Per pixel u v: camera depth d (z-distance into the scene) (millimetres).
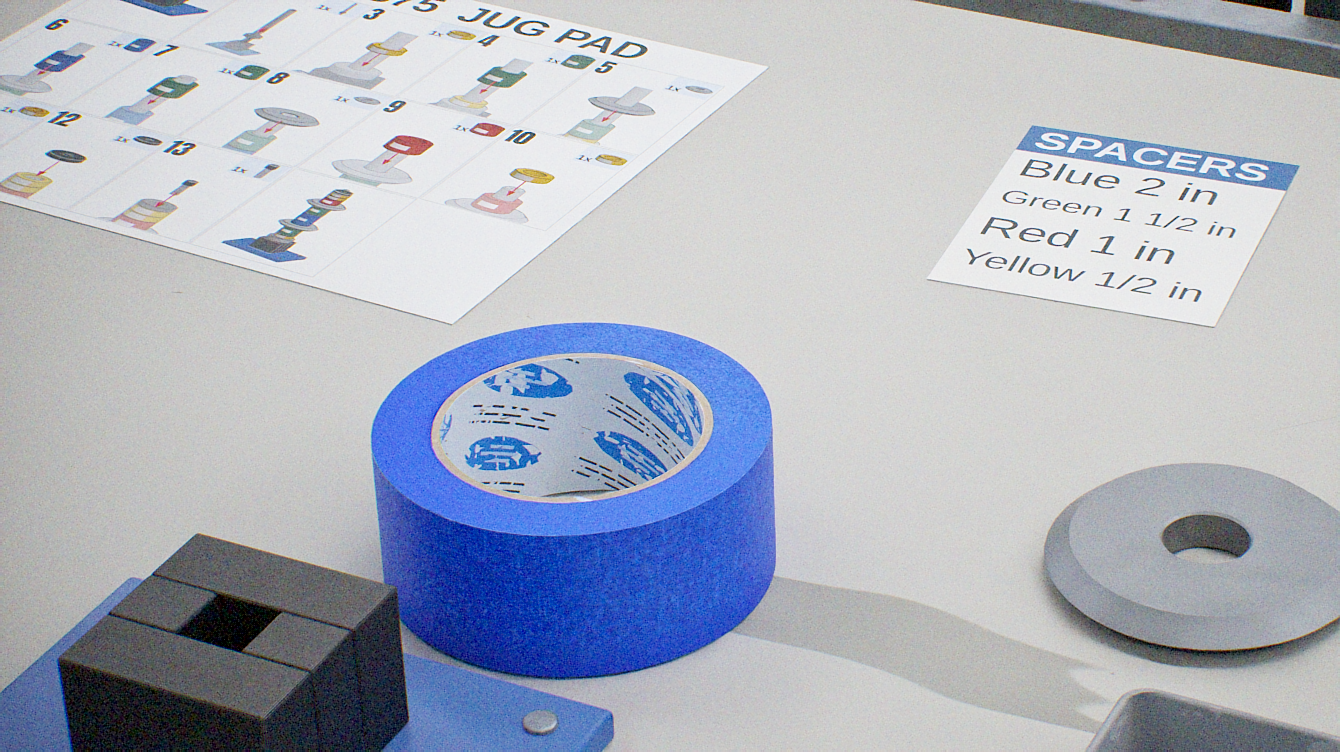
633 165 1221
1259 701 940
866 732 931
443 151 1233
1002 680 950
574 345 1018
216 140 1243
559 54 1302
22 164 1229
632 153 1229
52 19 1336
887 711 939
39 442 1066
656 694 947
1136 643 965
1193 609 957
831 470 1045
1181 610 956
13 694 935
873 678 952
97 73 1293
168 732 867
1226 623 953
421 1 1345
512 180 1213
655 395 1011
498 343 1019
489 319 1129
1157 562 977
